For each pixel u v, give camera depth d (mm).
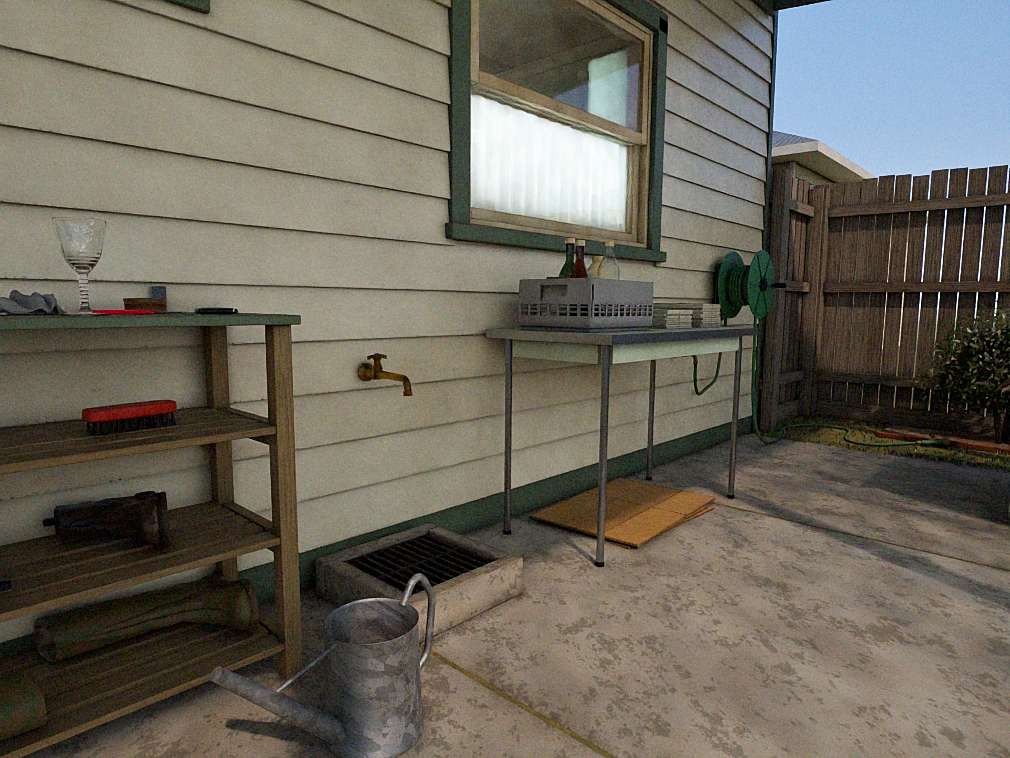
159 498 1218
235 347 1598
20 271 1249
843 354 4655
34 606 1012
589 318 1949
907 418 4381
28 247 1259
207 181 1507
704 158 3354
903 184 4302
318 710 1083
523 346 2132
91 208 1329
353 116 1775
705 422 3622
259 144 1587
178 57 1431
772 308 4053
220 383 1518
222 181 1533
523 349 2133
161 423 1273
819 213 4575
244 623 1336
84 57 1294
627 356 1991
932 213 4201
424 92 1946
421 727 1202
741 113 3614
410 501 2059
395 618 1269
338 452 1847
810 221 4622
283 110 1620
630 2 2694
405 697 1143
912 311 4329
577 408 2702
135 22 1364
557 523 2315
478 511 2306
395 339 1966
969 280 4092
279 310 1671
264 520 1427
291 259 1681
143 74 1377
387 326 1927
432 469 2110
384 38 1836
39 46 1236
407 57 1898
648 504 2542
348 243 1811
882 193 4394
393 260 1927
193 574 1559
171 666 1258
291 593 1353
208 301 1535
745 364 3974
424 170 1982
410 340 2009
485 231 2146
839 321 4655
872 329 4509
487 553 1818
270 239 1638
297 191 1679
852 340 4605
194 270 1498
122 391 1409
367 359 1816
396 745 1135
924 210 4200
